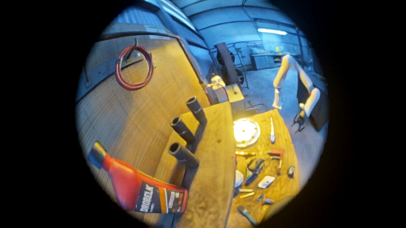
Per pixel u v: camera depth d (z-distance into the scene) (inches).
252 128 22.82
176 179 5.78
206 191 4.12
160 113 11.54
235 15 77.04
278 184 5.46
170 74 15.59
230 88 45.95
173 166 7.25
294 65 8.10
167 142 11.22
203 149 7.89
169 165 7.49
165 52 14.72
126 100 6.55
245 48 140.56
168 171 6.81
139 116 8.08
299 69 6.57
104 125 3.14
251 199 6.69
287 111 47.01
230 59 48.19
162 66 13.53
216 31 127.14
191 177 5.69
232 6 52.50
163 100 12.68
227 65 51.40
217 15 89.34
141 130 7.88
